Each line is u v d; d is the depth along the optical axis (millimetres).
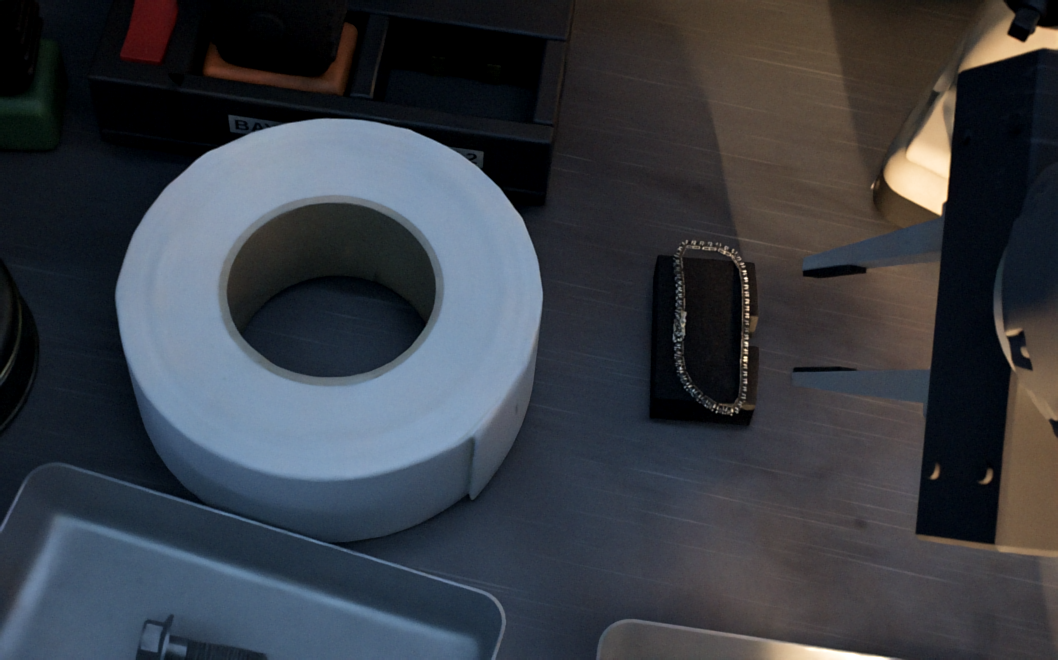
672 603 655
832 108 780
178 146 738
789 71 790
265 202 672
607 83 780
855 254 591
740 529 673
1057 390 423
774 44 797
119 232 724
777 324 721
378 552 659
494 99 756
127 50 711
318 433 622
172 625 638
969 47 714
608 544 666
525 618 649
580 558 662
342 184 679
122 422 680
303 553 635
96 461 671
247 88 708
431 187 681
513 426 667
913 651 651
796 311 725
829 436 696
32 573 643
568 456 684
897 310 728
